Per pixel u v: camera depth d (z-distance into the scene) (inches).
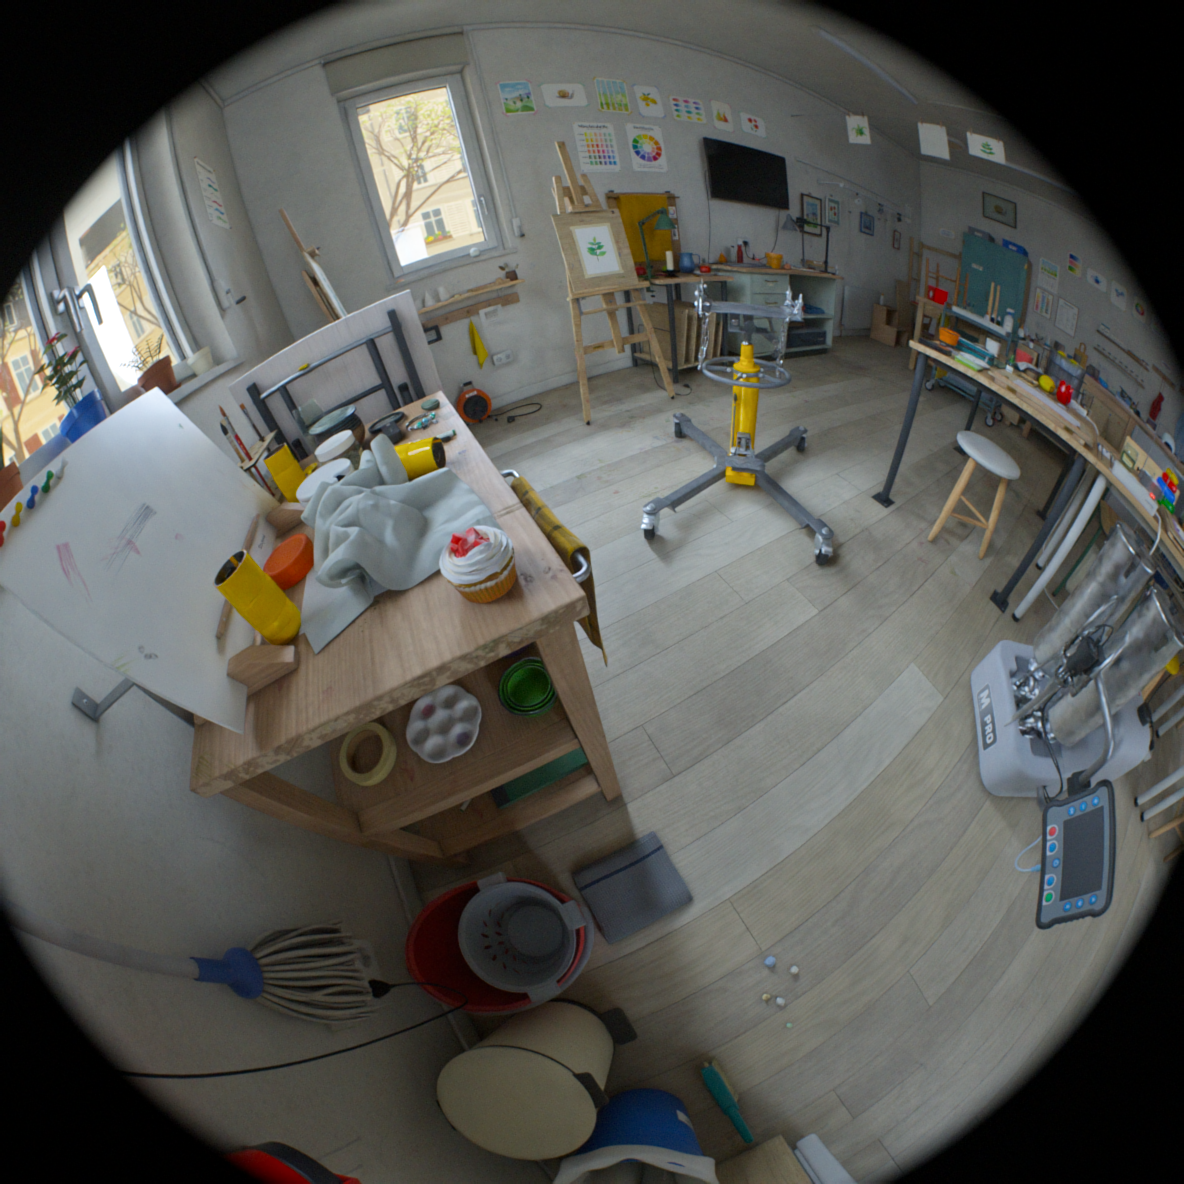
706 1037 19.20
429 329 76.43
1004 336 48.02
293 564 16.31
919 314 81.49
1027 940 11.33
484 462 20.39
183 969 5.41
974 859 21.22
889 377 92.92
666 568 52.90
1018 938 12.32
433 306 69.01
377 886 26.64
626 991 23.60
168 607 10.05
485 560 12.54
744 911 26.47
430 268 70.02
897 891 22.96
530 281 78.80
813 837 29.11
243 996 7.30
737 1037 18.52
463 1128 8.24
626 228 71.83
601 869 30.89
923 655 37.25
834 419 74.50
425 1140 7.18
